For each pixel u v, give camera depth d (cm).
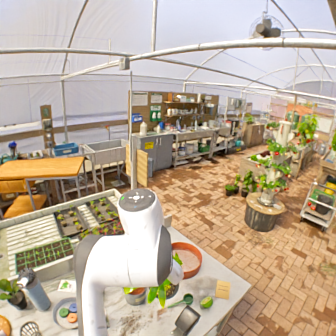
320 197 266.4
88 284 28.5
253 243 241.5
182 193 362.0
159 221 35.4
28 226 146.4
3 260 109.9
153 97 424.3
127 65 129.9
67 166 202.9
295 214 303.3
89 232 143.0
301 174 478.6
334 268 188.0
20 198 225.2
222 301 86.8
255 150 666.2
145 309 82.3
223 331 136.9
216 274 103.3
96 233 134.3
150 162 162.5
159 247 31.3
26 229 143.3
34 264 107.3
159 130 427.3
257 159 358.5
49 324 68.2
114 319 76.0
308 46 49.3
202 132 485.9
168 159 455.7
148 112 430.5
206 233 261.2
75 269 29.5
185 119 510.8
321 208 251.4
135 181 175.4
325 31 214.9
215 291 92.6
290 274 189.4
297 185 412.7
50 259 113.2
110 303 83.6
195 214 302.2
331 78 545.0
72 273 97.2
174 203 329.2
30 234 138.1
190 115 517.5
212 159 546.1
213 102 560.3
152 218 33.3
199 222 283.7
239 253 225.7
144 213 32.6
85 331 23.7
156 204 34.5
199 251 111.8
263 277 189.3
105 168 420.8
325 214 252.6
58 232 145.1
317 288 166.2
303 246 230.2
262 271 197.4
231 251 229.3
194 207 320.4
